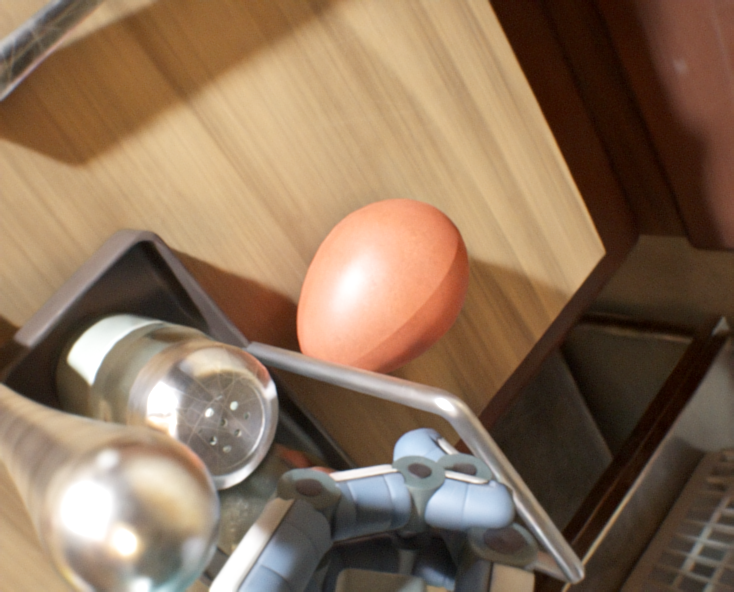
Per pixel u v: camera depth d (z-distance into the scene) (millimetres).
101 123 286
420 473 203
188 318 310
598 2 733
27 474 111
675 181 821
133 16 289
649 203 919
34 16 256
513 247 419
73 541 94
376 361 313
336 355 311
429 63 374
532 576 193
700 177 795
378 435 377
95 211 288
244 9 315
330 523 190
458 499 200
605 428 1425
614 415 1377
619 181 917
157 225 303
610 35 752
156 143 300
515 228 419
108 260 271
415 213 317
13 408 138
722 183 781
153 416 218
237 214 323
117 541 94
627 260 1094
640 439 870
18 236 273
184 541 98
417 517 202
